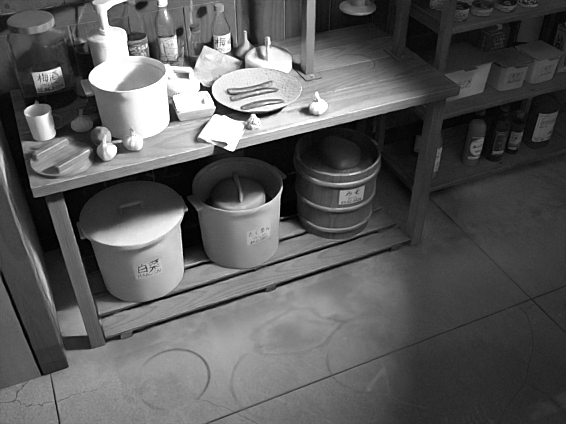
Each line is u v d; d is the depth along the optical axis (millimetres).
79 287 1978
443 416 1959
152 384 2051
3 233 1698
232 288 2329
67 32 2070
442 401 2001
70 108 2001
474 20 2291
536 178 2928
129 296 2255
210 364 2112
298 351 2154
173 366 2106
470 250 2547
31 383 2054
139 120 1818
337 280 2416
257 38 2371
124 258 2122
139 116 1810
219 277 2375
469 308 2305
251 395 2018
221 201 2305
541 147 2949
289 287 2388
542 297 2347
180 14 2191
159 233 2102
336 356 2138
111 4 1887
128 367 2103
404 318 2268
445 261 2498
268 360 2125
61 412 1971
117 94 1747
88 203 2227
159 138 1864
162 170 2543
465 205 2773
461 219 2699
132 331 2223
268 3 2306
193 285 2342
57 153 1782
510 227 2658
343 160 2373
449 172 2794
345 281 2412
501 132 2751
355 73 2187
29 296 1859
